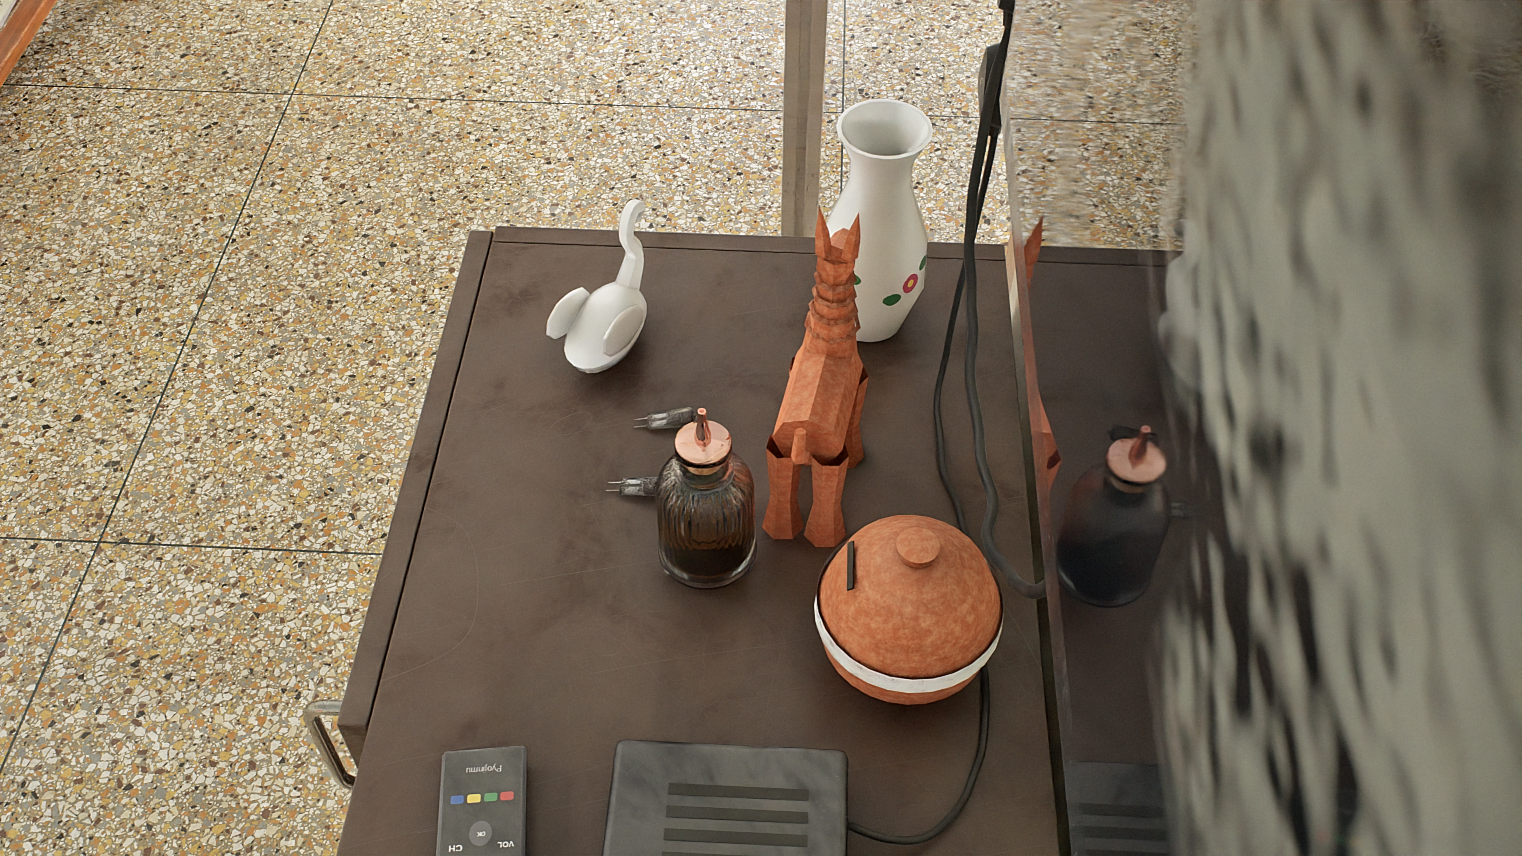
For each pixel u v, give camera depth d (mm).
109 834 1485
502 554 839
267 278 2026
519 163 2192
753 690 781
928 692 728
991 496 717
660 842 686
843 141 837
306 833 1486
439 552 840
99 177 2168
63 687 1597
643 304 940
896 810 736
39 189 2150
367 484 1785
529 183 2162
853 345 812
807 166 1659
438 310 1985
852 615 717
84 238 2079
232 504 1764
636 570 832
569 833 727
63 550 1719
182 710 1579
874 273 890
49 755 1543
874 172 845
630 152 2210
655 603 818
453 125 2253
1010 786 744
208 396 1880
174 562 1708
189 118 2262
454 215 2114
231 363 1919
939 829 722
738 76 2338
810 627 807
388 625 810
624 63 2360
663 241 1016
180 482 1787
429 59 2366
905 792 742
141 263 2045
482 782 726
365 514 1755
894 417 909
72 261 2048
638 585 826
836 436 780
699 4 2473
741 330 959
